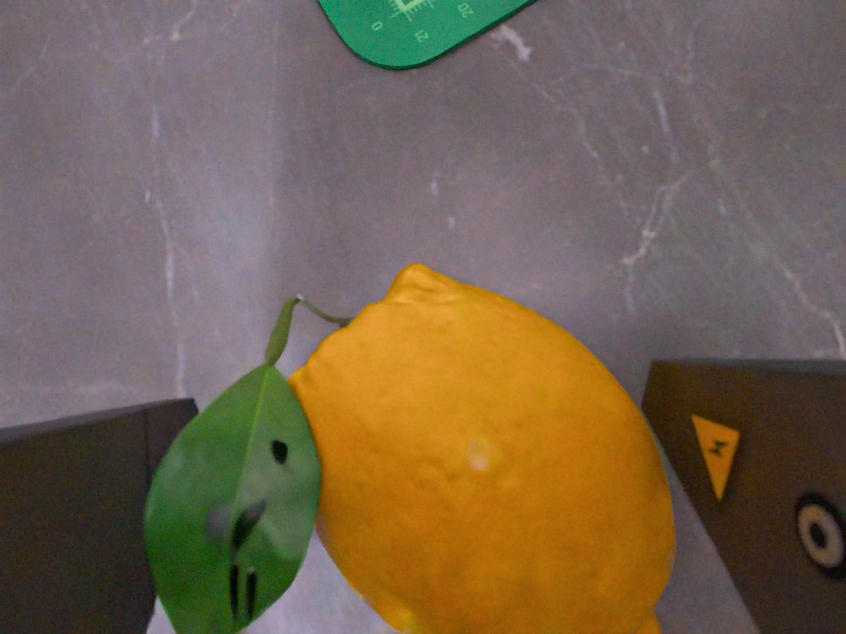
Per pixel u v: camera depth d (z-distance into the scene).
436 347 0.083
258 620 0.131
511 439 0.076
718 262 0.132
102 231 0.144
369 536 0.079
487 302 0.091
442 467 0.075
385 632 0.129
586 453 0.078
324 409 0.085
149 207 0.143
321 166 0.141
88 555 0.064
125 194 0.144
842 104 0.134
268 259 0.140
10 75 0.150
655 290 0.133
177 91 0.146
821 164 0.133
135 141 0.146
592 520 0.077
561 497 0.076
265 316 0.138
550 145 0.138
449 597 0.077
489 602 0.076
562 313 0.133
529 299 0.134
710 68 0.137
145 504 0.077
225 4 0.148
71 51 0.149
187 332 0.139
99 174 0.145
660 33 0.139
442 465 0.075
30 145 0.148
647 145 0.136
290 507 0.082
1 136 0.148
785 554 0.062
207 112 0.145
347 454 0.081
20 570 0.053
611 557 0.078
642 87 0.138
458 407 0.077
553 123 0.138
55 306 0.143
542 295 0.134
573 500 0.076
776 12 0.137
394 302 0.089
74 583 0.061
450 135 0.140
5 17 0.152
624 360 0.131
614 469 0.080
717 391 0.074
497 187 0.138
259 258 0.140
